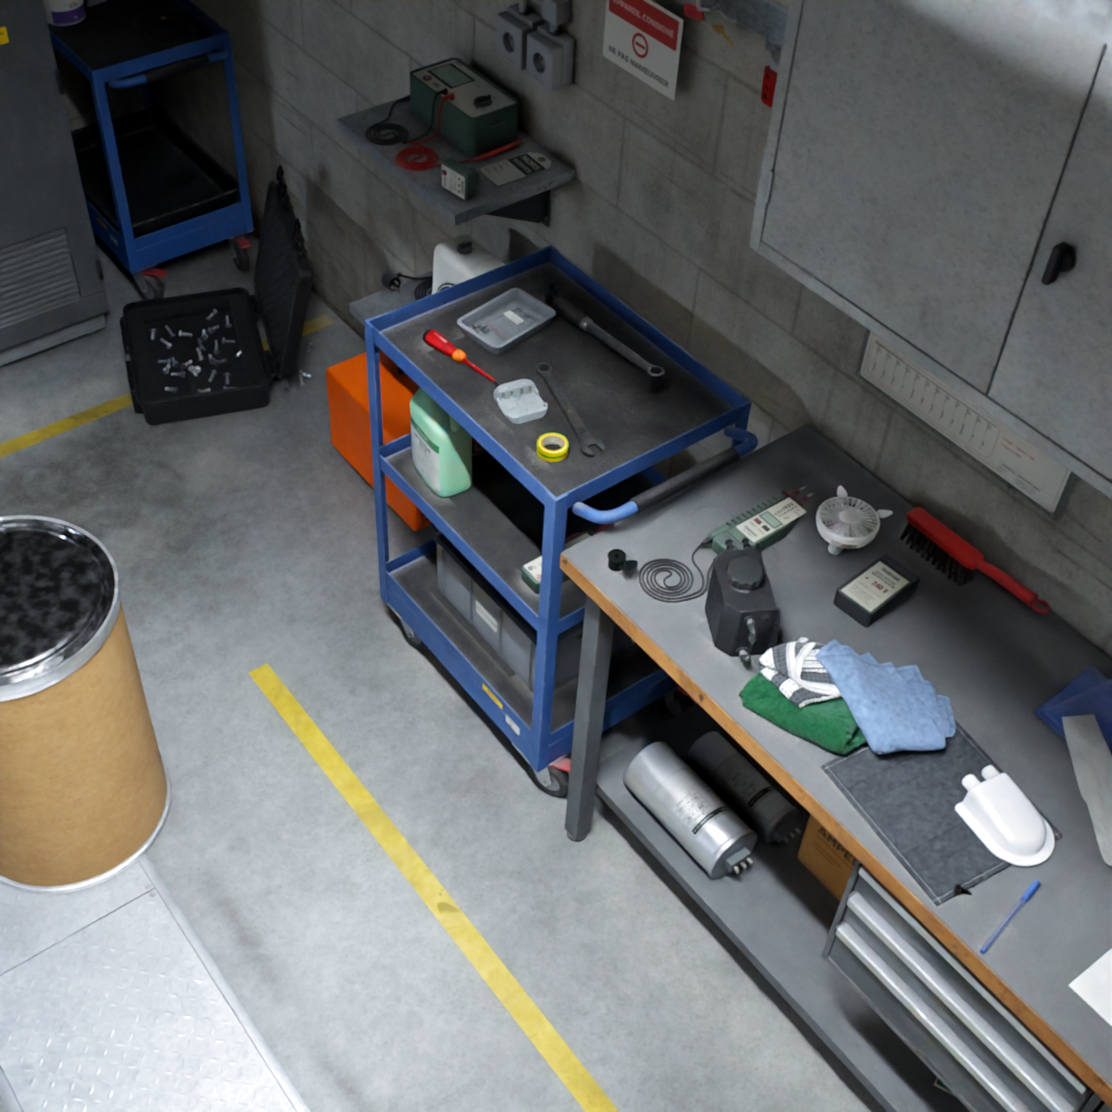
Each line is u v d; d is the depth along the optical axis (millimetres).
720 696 2218
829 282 2027
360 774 3121
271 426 3903
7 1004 2731
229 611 3437
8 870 2866
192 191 4323
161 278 4358
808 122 1931
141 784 2867
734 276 2675
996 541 2403
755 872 2772
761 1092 2655
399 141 2998
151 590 3477
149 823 2954
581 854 2997
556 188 3034
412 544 3607
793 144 1971
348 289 4111
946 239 1819
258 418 3924
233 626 3404
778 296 2597
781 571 2406
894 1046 2535
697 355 2872
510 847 3004
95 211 4192
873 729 2120
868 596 2326
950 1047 2127
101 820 2802
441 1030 2721
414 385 3604
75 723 2588
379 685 3293
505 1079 2659
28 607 2562
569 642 2956
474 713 3244
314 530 3632
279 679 3297
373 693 3276
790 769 2127
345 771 3125
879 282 1947
